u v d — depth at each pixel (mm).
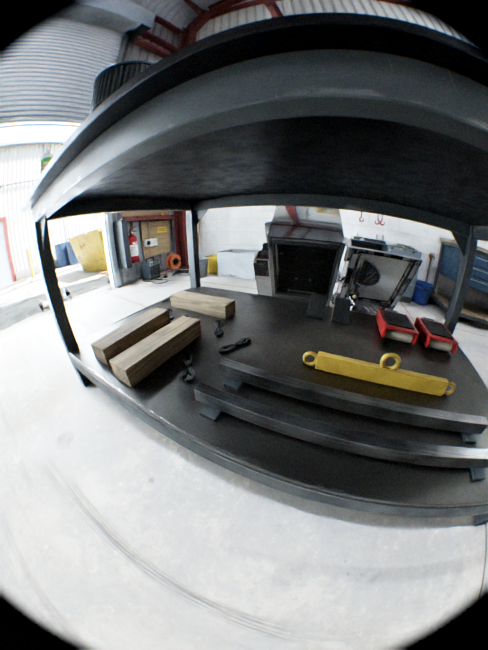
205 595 208
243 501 469
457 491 211
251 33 62
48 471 426
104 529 324
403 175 383
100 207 753
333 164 449
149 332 885
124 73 181
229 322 1027
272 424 453
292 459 400
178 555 306
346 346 816
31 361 983
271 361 739
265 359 750
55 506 325
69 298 2116
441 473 273
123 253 2307
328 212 1389
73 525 296
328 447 418
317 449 417
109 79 180
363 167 418
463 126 57
